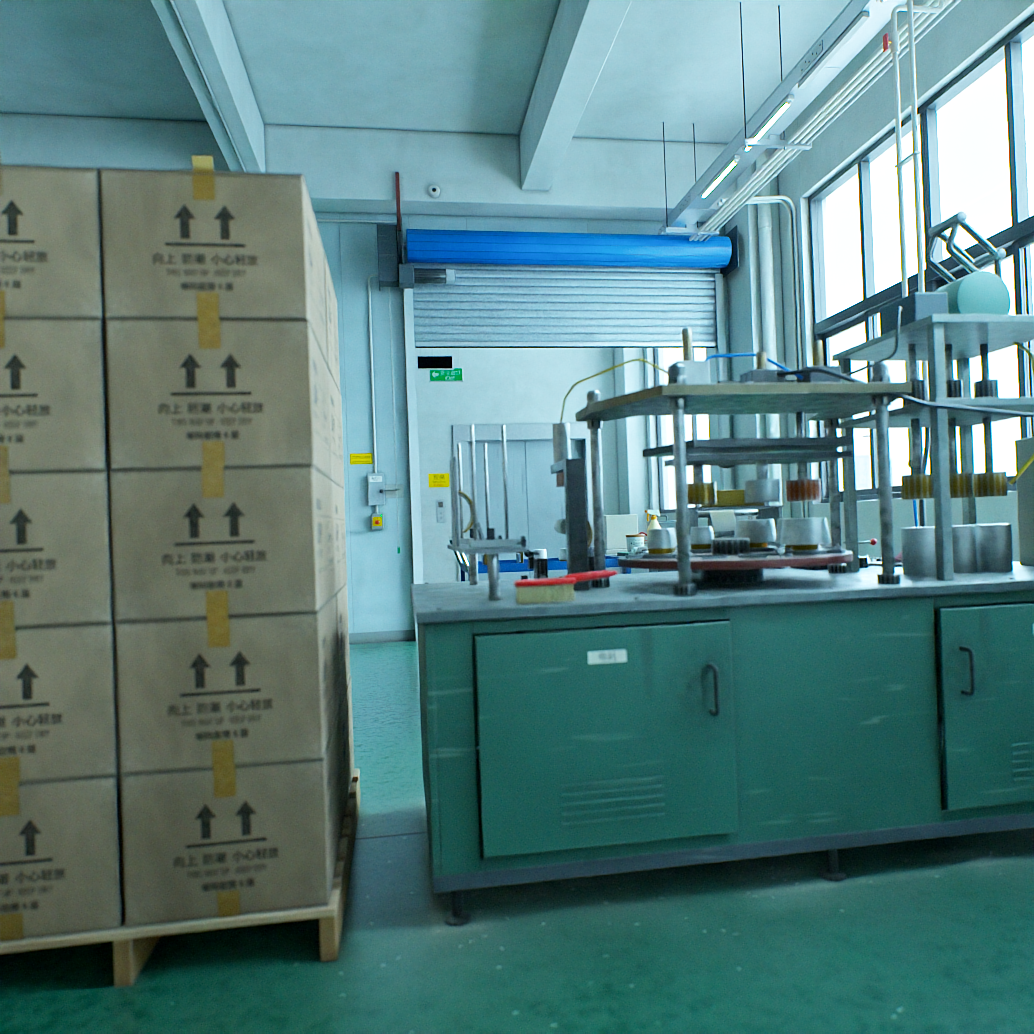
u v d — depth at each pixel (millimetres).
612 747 1964
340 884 1965
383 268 6687
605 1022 1545
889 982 1642
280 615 1809
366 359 6949
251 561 1799
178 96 6096
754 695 2045
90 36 5334
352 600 6905
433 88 6116
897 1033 1480
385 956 1814
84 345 1748
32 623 1725
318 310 2097
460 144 6806
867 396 2169
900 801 2106
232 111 5438
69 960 1847
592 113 6576
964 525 2505
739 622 2041
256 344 1808
